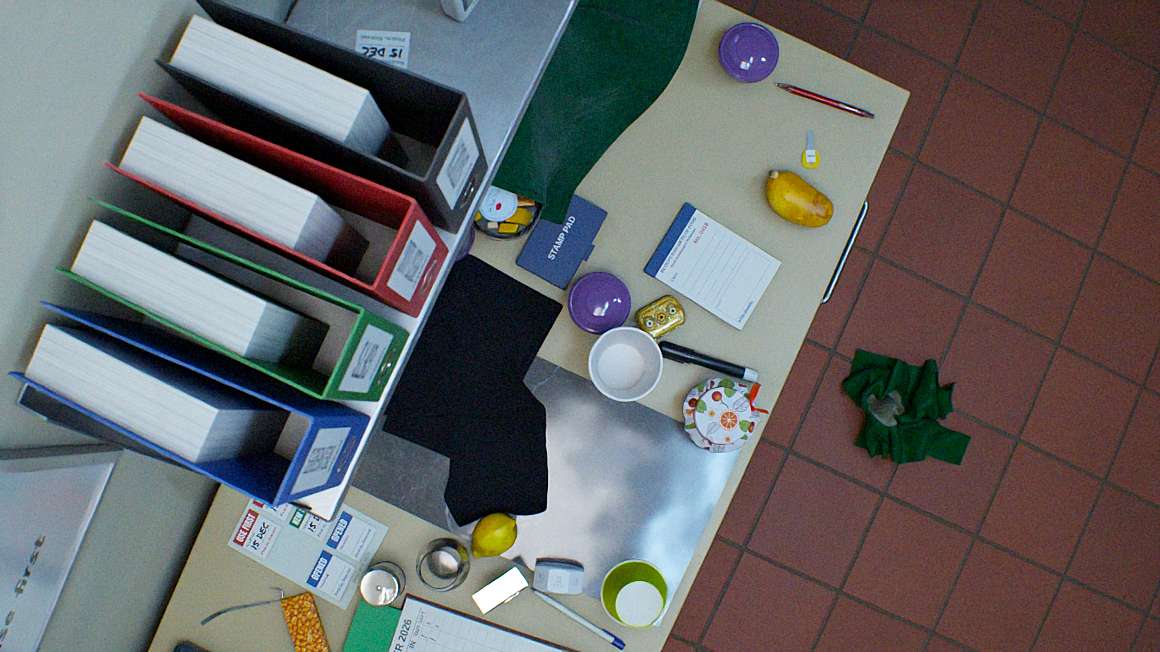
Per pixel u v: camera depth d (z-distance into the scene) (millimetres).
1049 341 2630
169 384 988
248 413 1084
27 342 1026
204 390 1064
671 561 1839
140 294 985
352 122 995
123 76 986
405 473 1842
